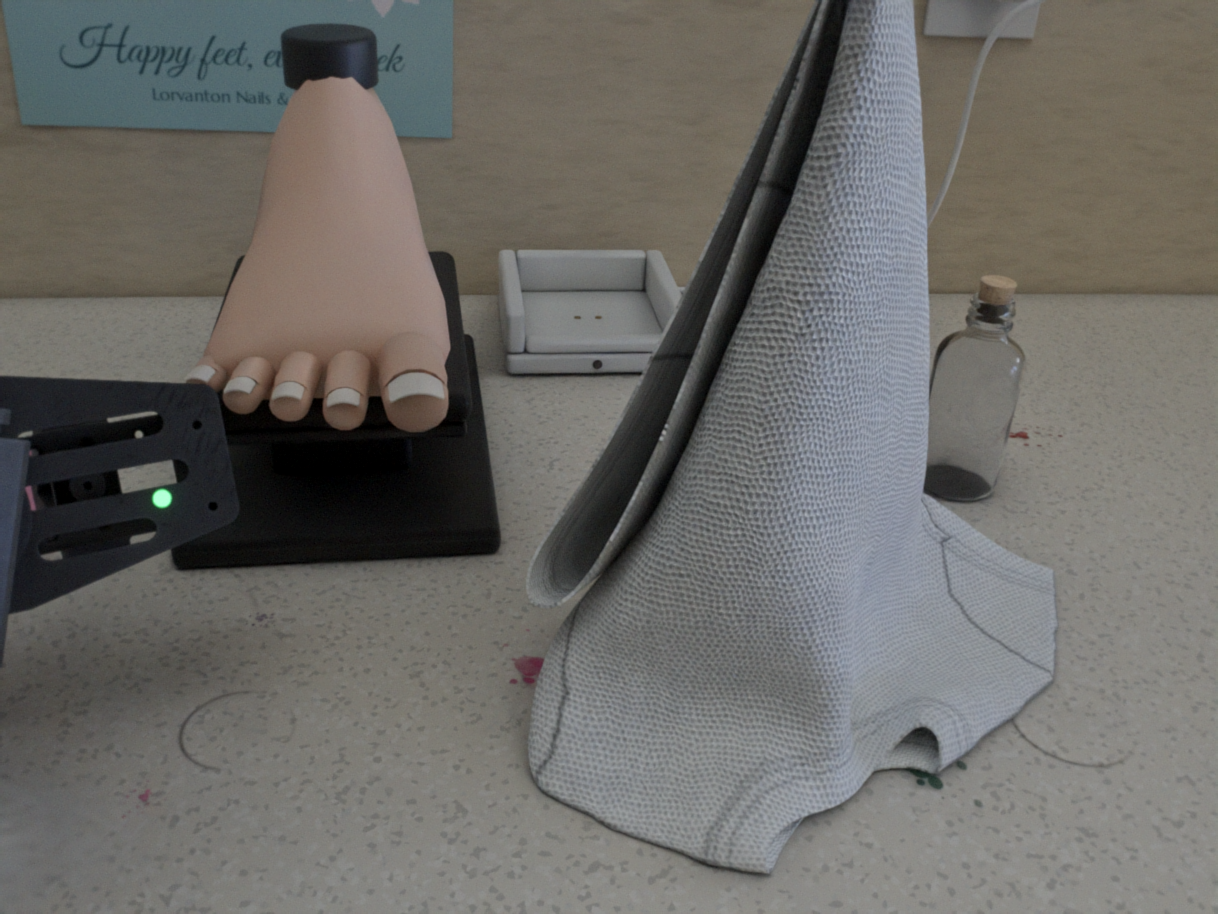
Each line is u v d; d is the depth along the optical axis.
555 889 0.322
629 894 0.322
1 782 0.346
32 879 0.315
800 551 0.329
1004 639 0.427
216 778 0.352
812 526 0.329
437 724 0.378
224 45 0.618
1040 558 0.480
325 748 0.366
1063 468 0.549
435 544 0.456
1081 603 0.453
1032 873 0.334
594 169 0.680
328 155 0.475
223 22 0.612
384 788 0.352
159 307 0.668
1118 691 0.408
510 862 0.330
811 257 0.302
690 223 0.705
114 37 0.609
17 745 0.360
